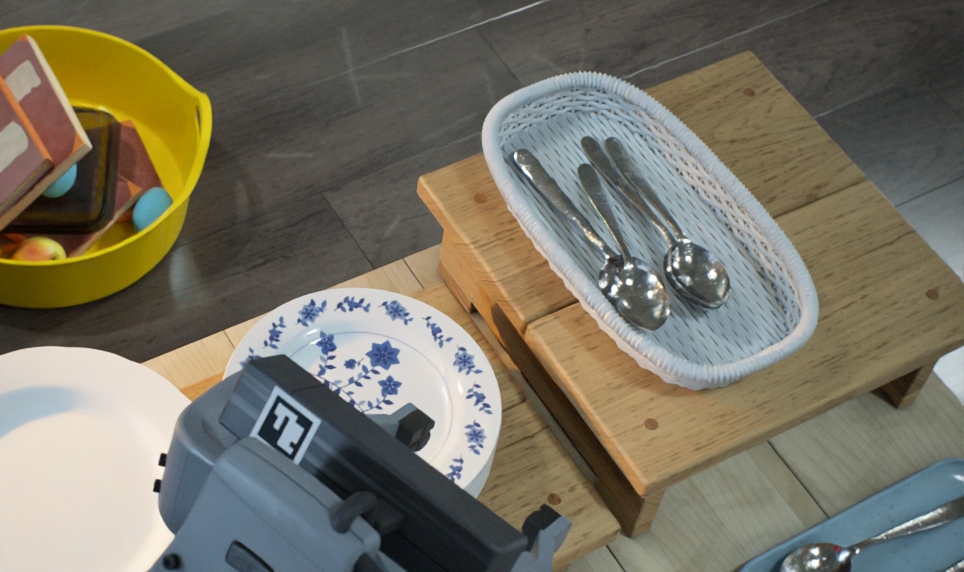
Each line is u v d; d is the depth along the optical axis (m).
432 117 2.556
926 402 1.339
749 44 2.685
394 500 0.636
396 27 2.661
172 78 2.398
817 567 1.240
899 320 1.246
